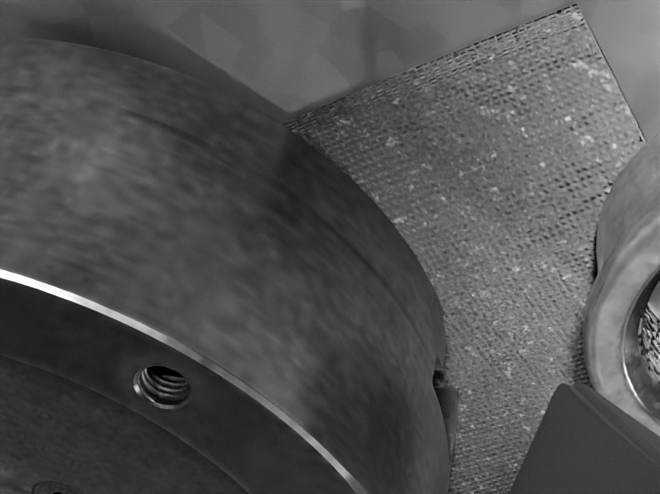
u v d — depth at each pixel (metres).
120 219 0.198
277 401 0.193
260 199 0.217
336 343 0.211
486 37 0.221
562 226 0.239
